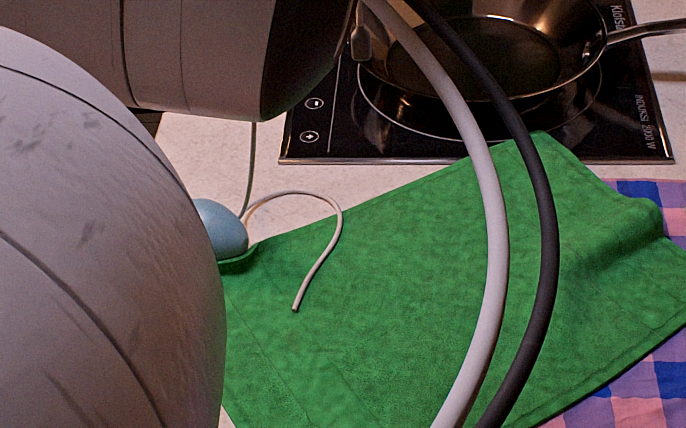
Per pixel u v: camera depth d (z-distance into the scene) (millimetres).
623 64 1168
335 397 835
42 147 144
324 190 1038
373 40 1190
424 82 1153
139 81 353
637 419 806
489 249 257
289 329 893
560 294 887
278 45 340
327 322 897
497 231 260
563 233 960
